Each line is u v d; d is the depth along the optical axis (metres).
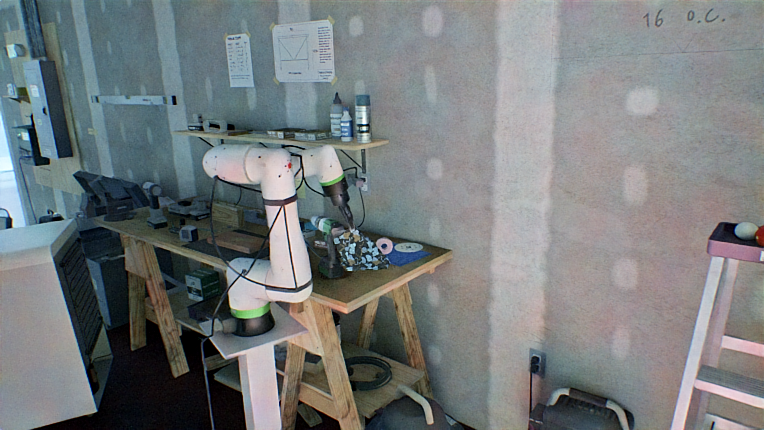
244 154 1.561
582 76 1.775
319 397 2.260
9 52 4.885
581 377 2.033
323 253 2.284
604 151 1.786
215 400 2.720
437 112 2.174
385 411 1.798
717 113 1.556
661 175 1.690
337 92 2.404
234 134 2.733
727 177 1.577
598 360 1.973
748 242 1.273
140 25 3.493
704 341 1.283
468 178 2.152
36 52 4.532
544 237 1.998
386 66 2.286
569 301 1.993
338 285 1.933
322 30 2.474
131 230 2.737
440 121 2.175
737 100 1.518
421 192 2.322
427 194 2.303
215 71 3.082
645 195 1.735
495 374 2.292
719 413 1.744
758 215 1.549
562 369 2.078
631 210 1.774
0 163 10.099
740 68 1.496
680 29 1.567
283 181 1.564
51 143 4.592
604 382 1.978
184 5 3.127
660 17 1.592
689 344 1.754
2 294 2.307
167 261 3.690
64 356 2.456
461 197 2.194
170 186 3.731
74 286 2.521
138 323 3.200
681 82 1.596
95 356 3.036
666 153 1.667
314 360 2.439
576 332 2.004
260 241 2.382
